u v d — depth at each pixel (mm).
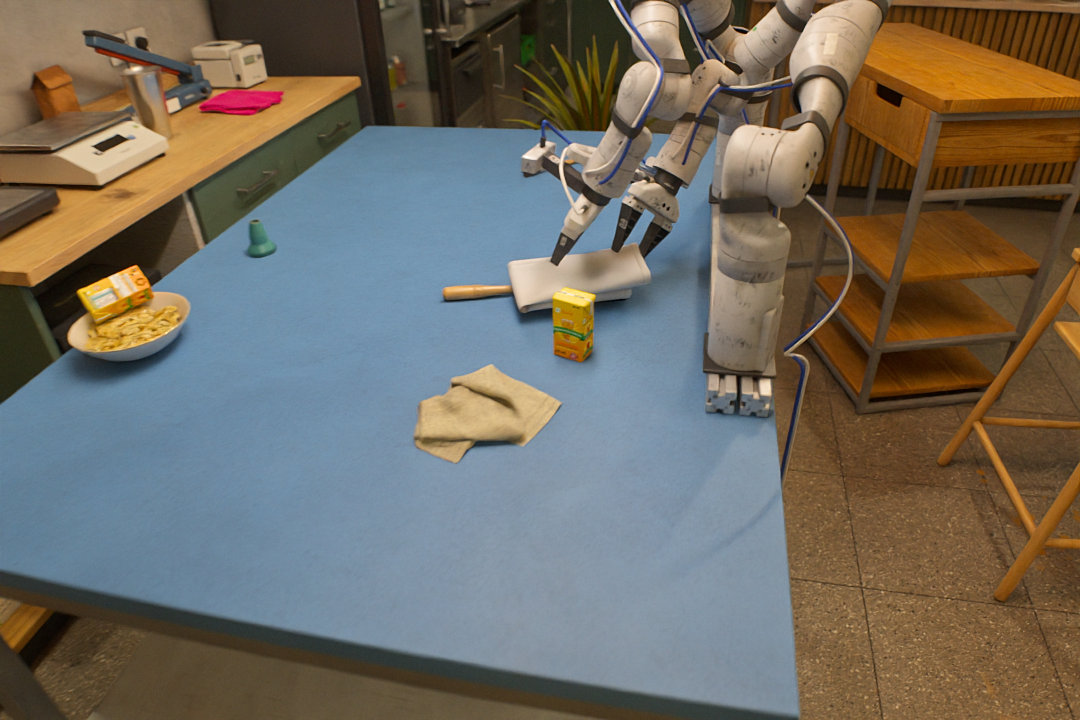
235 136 1825
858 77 2055
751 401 996
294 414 1049
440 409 1014
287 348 1198
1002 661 1525
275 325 1262
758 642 714
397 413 1043
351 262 1459
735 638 719
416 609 761
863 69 2029
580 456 954
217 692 1283
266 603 772
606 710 722
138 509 895
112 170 1549
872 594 1692
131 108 1917
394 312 1285
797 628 1625
